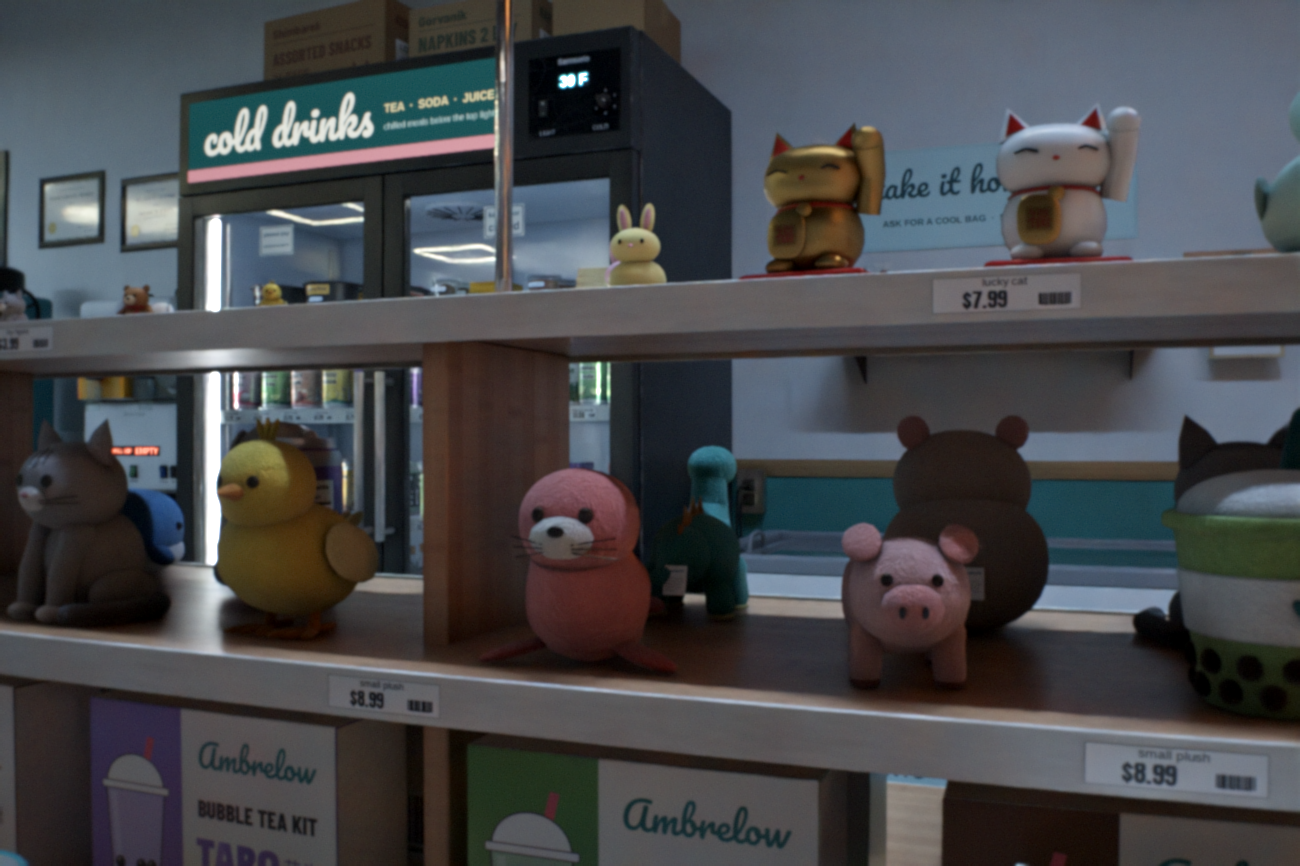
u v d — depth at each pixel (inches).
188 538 110.17
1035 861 20.47
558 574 22.82
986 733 18.37
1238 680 19.00
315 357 33.06
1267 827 19.19
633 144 93.34
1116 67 106.07
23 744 30.24
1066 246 22.92
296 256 125.39
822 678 22.43
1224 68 102.62
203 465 111.98
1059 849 20.33
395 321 25.77
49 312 148.59
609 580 22.91
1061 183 22.95
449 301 25.25
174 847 27.98
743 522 119.40
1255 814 19.74
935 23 112.26
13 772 29.99
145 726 28.32
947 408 111.81
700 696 20.90
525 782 24.32
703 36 121.19
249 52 143.57
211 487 113.01
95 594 28.95
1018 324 23.52
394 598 33.64
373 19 113.18
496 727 21.67
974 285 21.11
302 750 26.53
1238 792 16.97
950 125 111.74
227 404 114.96
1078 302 20.43
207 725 27.58
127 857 28.57
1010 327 24.17
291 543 26.12
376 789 27.67
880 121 114.27
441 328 25.32
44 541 29.54
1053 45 108.16
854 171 24.61
